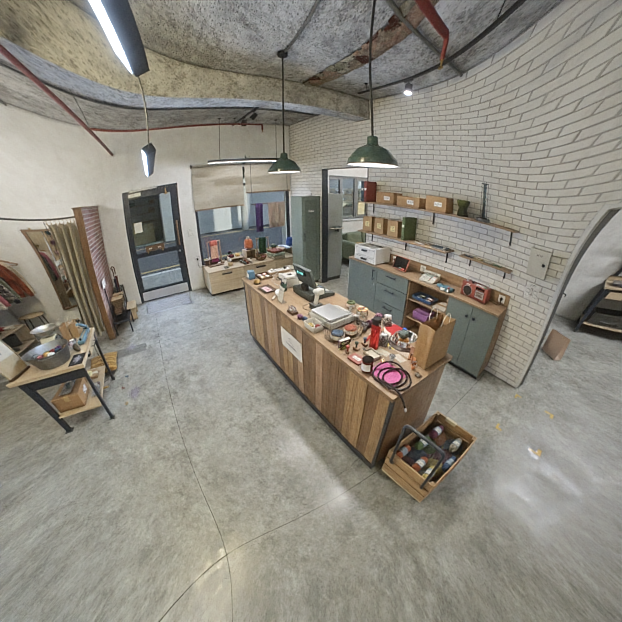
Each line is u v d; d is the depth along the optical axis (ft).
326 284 17.693
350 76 7.297
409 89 6.450
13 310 10.745
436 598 3.352
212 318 13.478
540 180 5.582
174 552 3.802
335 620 3.177
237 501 4.979
